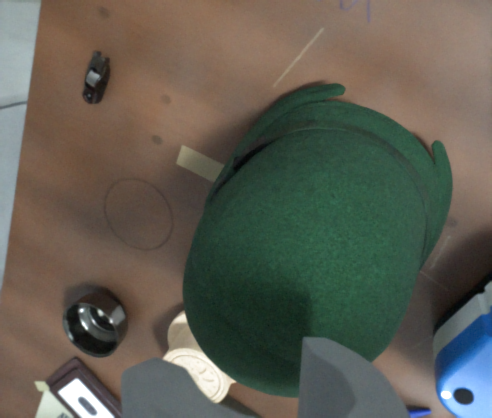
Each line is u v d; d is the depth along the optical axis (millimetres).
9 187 827
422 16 343
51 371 632
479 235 388
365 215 269
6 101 726
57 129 484
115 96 448
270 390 305
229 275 275
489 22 331
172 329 507
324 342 225
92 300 511
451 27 340
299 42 377
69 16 433
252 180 293
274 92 398
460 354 354
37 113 484
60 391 626
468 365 349
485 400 356
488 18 331
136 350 566
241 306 270
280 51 384
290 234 263
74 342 536
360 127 327
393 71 363
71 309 531
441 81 355
